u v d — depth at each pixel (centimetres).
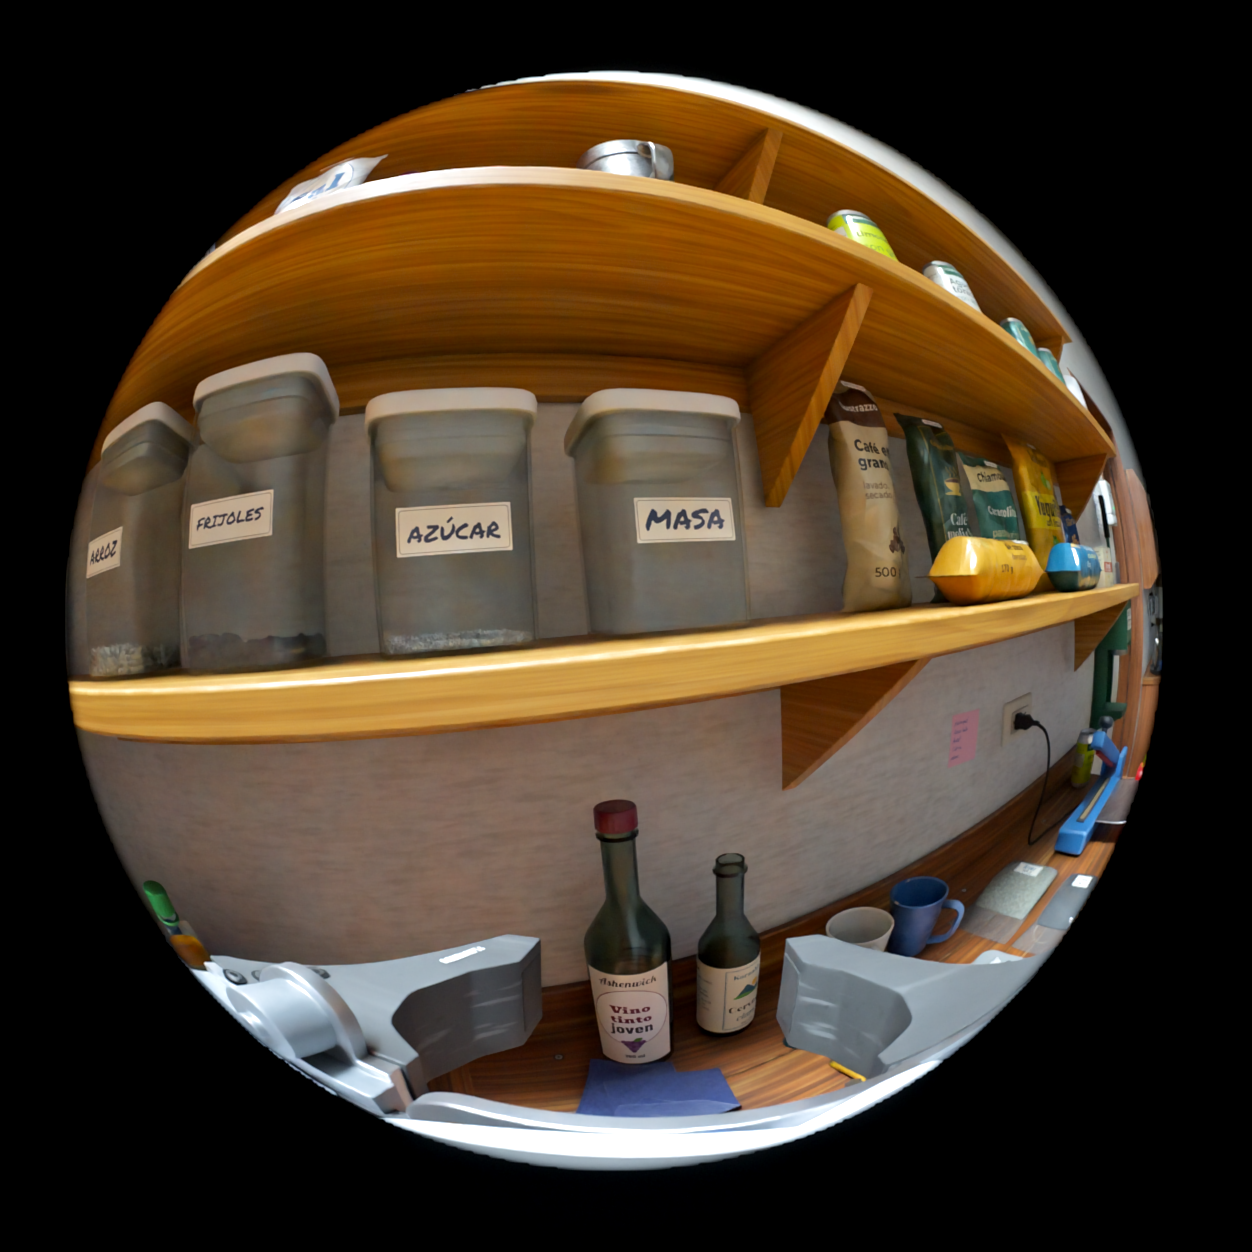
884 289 31.0
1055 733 73.8
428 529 26.7
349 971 7.0
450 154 34.4
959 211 84.3
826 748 42.9
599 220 25.2
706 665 23.0
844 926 48.7
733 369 49.2
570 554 46.7
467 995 8.3
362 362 39.0
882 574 43.1
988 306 59.8
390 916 41.2
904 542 45.5
